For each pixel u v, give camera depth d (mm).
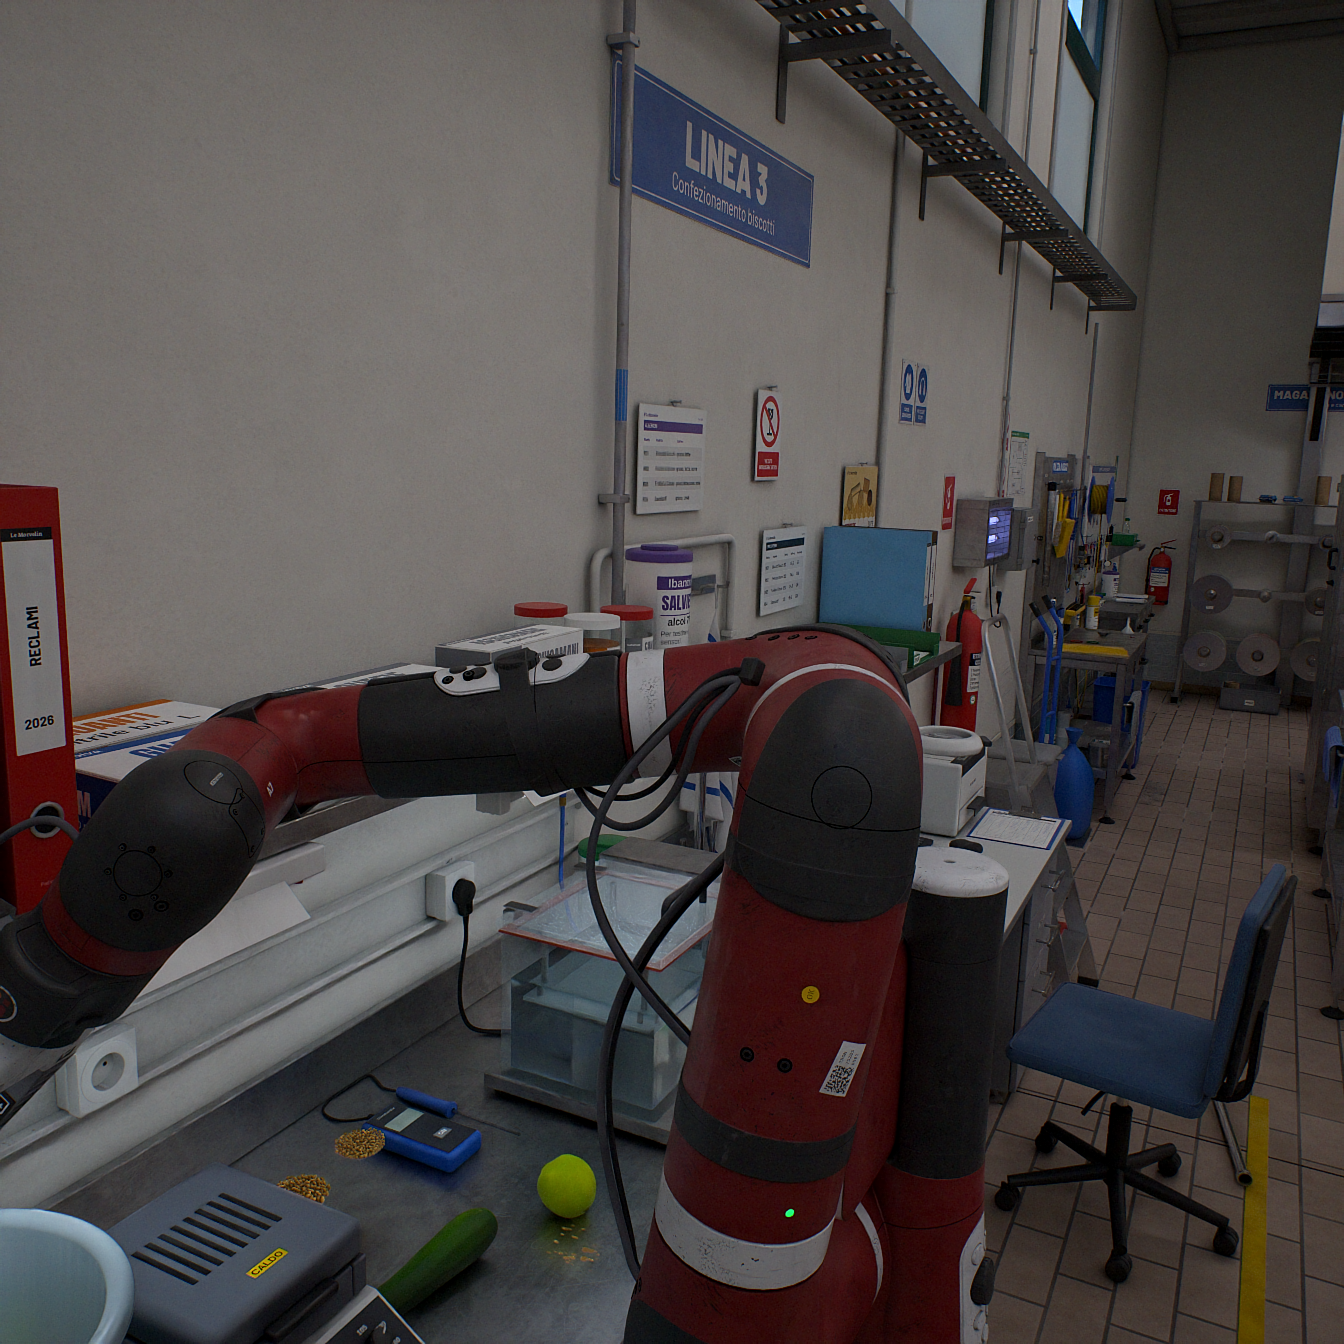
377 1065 1735
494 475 1867
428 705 794
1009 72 4527
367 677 1384
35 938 688
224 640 1416
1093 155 6847
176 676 1359
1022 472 5656
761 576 2865
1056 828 3446
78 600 1237
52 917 695
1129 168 7791
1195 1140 3210
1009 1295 2592
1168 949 4475
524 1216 1410
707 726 768
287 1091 1571
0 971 676
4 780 866
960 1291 837
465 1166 1504
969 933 788
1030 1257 2718
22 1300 972
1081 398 7030
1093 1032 2823
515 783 801
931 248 3896
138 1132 1381
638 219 2181
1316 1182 3037
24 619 861
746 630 2846
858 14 2469
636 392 2243
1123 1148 2853
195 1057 1446
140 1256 1076
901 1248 836
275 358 1440
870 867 618
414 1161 1512
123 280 1243
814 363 3059
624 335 2097
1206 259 9068
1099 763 6052
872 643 759
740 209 2559
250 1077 1532
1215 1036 2510
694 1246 669
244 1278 1053
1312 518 8870
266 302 1418
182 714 1254
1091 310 6865
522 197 1854
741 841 635
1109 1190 2813
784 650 747
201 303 1335
